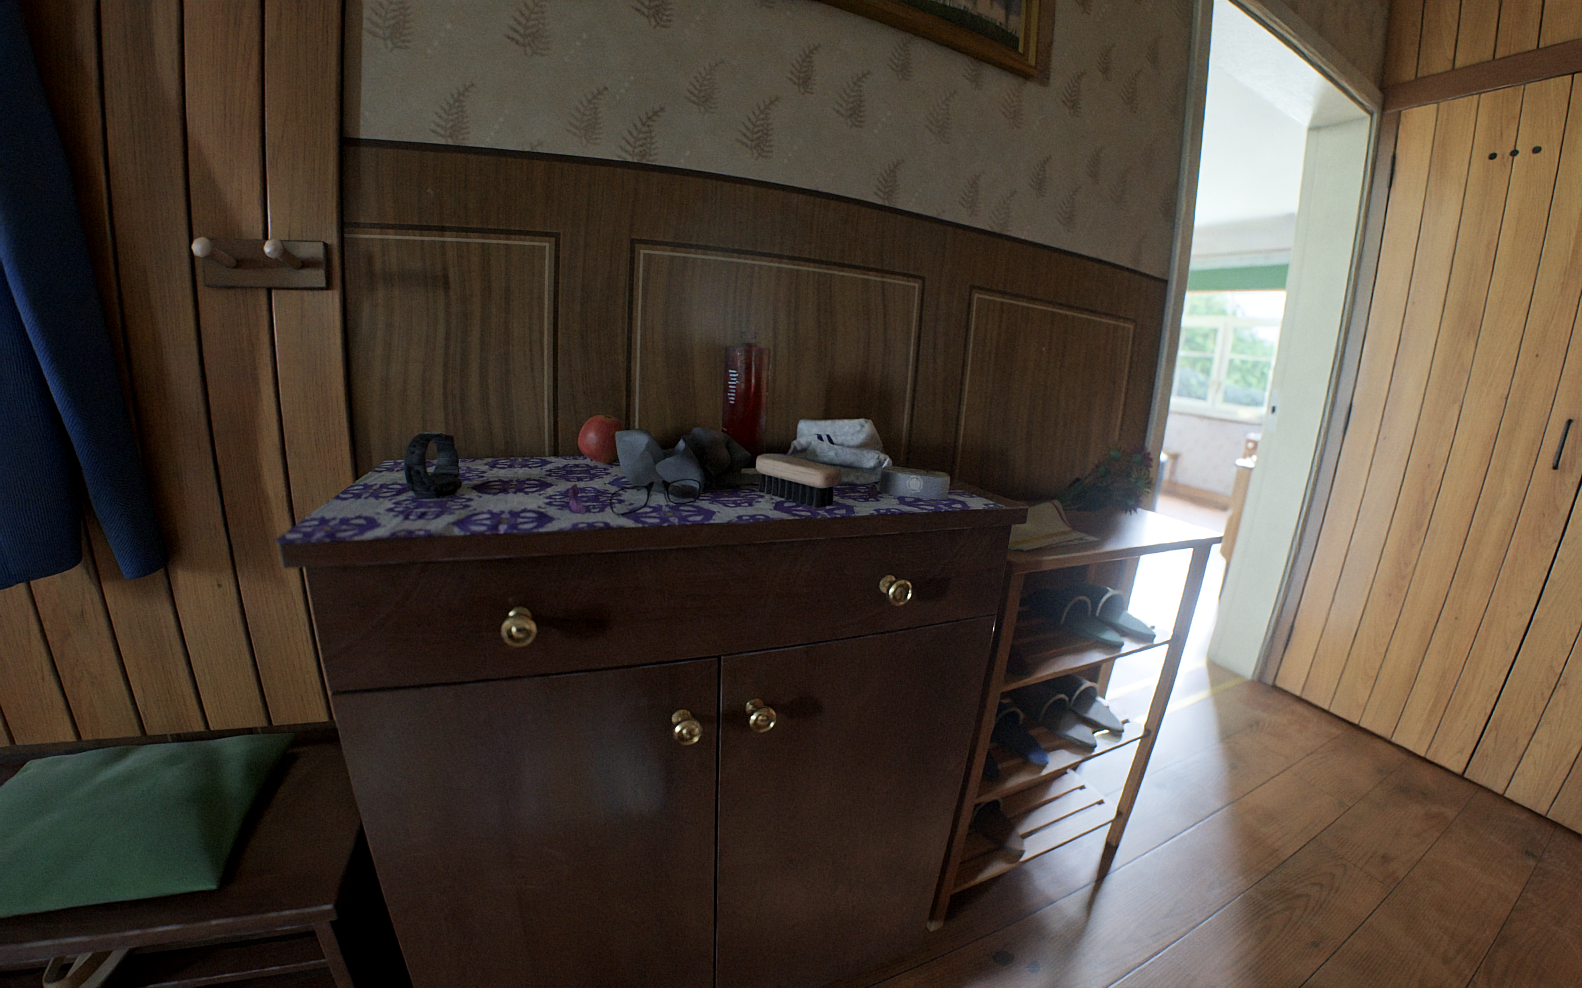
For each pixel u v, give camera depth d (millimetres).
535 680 537
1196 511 4965
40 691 617
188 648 688
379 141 652
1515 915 929
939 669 735
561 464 772
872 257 959
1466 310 1347
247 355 643
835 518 604
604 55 726
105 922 448
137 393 599
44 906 434
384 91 638
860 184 918
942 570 694
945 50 909
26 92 443
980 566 717
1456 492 1402
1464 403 1372
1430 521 1474
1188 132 1158
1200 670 2058
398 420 750
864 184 920
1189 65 1129
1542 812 1188
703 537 554
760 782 672
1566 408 1159
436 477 588
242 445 664
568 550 508
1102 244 1148
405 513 509
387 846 516
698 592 579
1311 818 1267
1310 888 1059
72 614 618
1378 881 1058
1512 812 1223
